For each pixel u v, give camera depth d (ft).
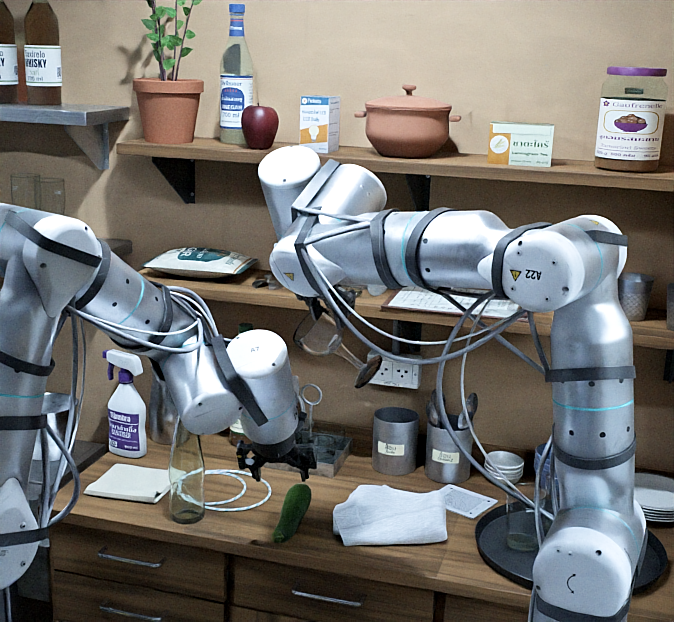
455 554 6.043
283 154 5.068
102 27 7.416
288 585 6.139
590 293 4.140
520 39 6.571
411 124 6.291
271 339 5.094
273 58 7.095
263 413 5.184
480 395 7.300
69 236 4.135
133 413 7.153
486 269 4.077
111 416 7.241
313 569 6.056
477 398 7.038
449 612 5.859
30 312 4.122
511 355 7.152
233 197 7.464
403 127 6.299
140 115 6.935
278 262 4.731
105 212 7.815
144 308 4.835
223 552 6.218
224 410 5.049
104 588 6.568
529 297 3.964
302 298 5.838
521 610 5.718
